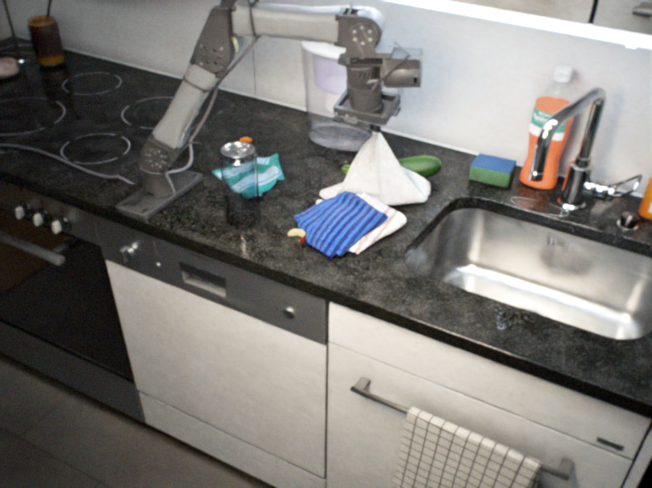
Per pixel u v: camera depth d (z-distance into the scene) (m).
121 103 1.864
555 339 1.180
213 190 1.533
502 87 1.547
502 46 1.496
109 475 1.989
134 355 1.809
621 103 1.442
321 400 1.519
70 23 2.087
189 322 1.598
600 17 1.044
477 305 1.245
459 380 1.275
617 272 1.468
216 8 1.201
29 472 1.994
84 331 1.910
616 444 1.175
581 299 1.543
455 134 1.669
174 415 1.894
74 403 2.193
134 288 1.631
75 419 2.143
